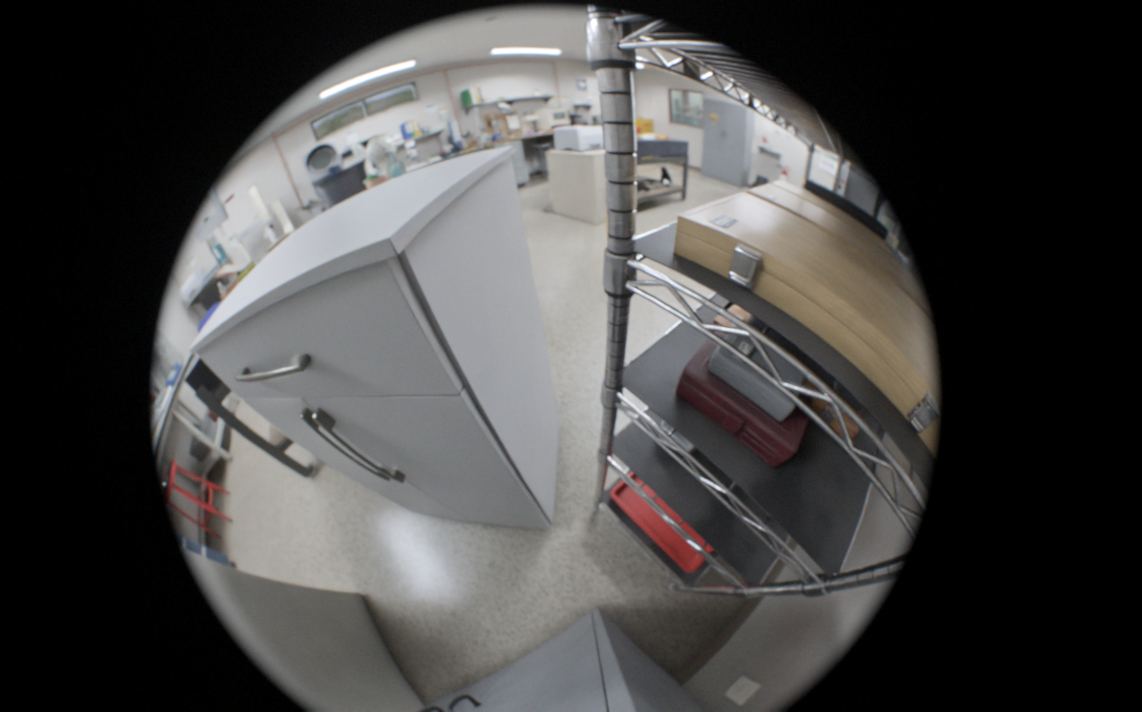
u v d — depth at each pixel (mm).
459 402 306
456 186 218
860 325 111
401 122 2382
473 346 315
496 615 847
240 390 349
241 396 371
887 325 99
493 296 379
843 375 127
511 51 1824
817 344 145
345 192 942
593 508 1046
